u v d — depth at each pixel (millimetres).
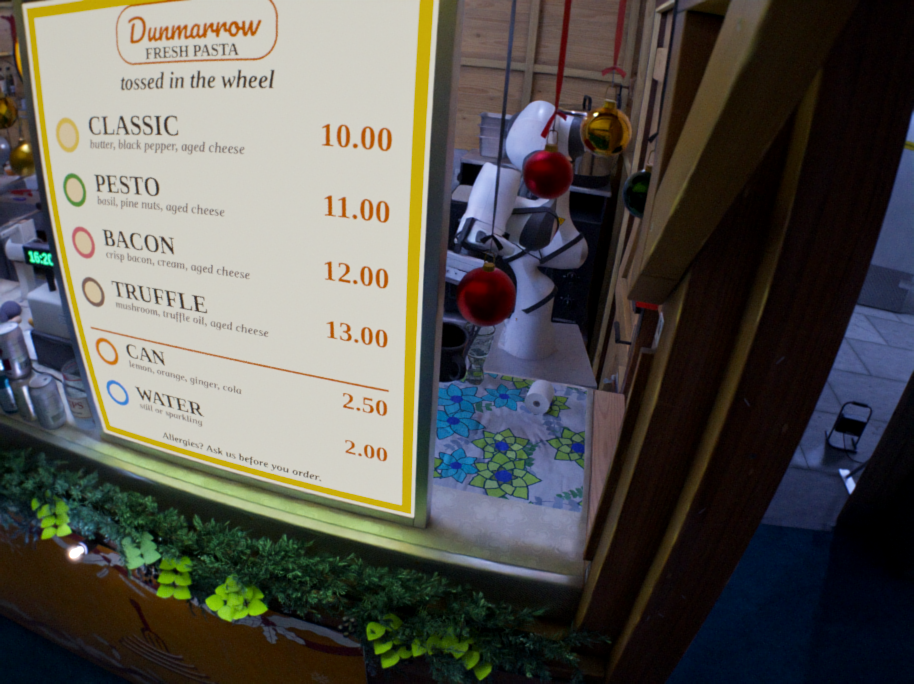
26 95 741
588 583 845
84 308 919
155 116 720
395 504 960
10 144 3593
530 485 1085
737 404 552
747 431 564
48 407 1044
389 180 699
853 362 3724
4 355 990
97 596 1204
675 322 584
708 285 554
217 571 954
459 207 2475
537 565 916
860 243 451
